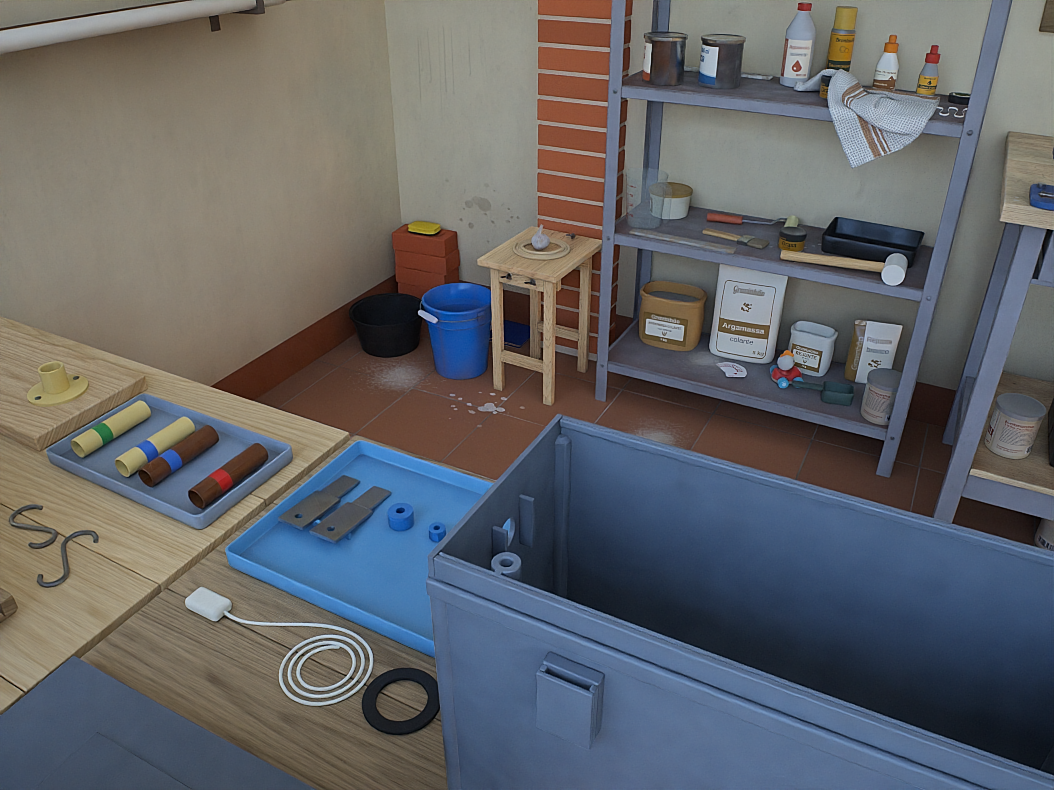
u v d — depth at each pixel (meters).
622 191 2.614
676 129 2.443
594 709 0.421
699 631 0.594
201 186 2.228
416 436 2.441
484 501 0.487
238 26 2.201
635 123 2.494
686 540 0.561
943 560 0.476
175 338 2.276
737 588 0.559
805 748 0.380
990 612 0.477
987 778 0.338
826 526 0.503
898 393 2.135
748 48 2.243
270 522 0.868
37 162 1.801
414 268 3.008
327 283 2.800
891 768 0.355
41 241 1.856
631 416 2.529
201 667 0.716
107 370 1.122
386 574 0.813
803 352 2.433
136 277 2.113
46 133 1.802
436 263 2.956
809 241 2.270
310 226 2.656
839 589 0.520
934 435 2.432
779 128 2.302
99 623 0.759
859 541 0.497
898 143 1.864
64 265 1.922
